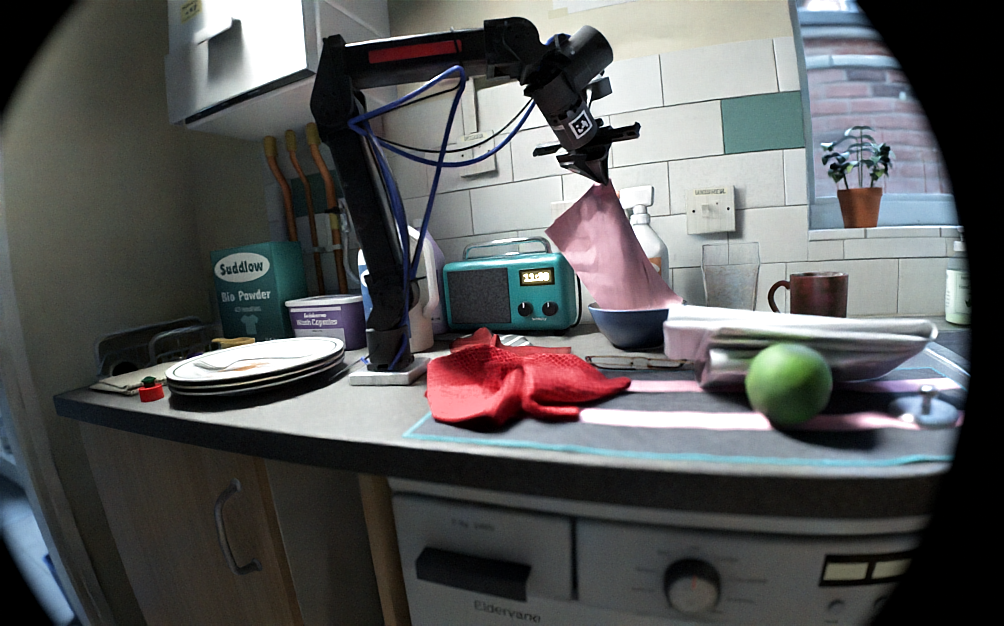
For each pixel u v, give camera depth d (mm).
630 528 383
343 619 687
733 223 770
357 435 439
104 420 631
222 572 635
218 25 741
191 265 1309
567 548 409
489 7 875
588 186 865
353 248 1107
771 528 337
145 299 1172
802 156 711
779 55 691
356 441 430
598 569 400
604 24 800
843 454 294
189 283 1303
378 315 596
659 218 827
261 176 1190
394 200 566
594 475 341
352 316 857
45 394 922
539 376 439
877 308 705
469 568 433
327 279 1156
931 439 282
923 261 657
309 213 1097
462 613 482
